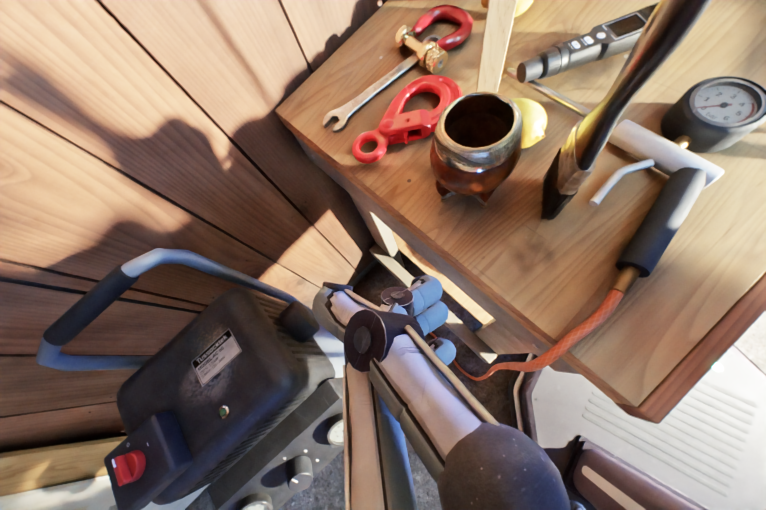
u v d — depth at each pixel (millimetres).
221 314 440
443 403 62
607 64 366
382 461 70
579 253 311
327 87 479
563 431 780
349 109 444
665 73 344
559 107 365
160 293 595
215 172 502
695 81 332
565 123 357
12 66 285
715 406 718
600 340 284
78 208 401
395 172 399
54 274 435
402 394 67
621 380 271
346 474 75
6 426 556
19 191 349
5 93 293
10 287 408
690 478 694
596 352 282
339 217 858
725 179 297
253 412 388
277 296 656
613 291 279
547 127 362
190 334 444
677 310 276
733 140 288
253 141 511
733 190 292
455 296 969
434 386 66
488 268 331
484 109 285
